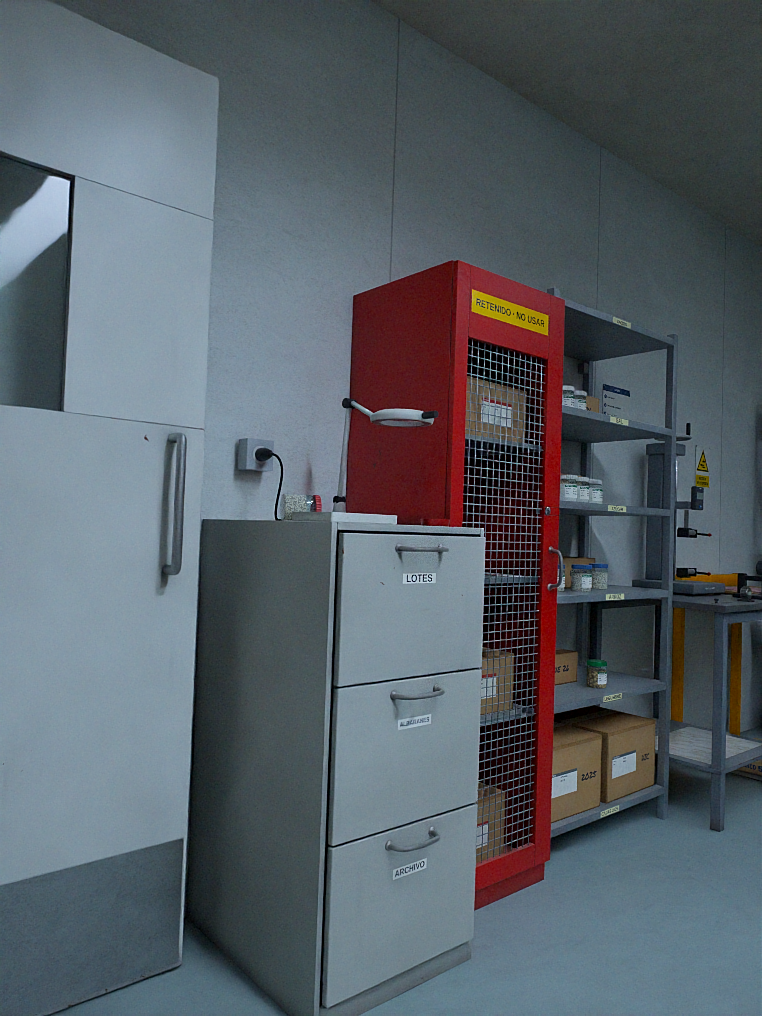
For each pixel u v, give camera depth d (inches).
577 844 97.17
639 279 132.12
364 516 65.73
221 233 78.77
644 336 104.64
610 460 126.05
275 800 64.17
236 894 68.41
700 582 124.29
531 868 85.35
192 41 76.68
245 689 68.93
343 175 89.33
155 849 65.50
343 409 89.23
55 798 60.13
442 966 67.74
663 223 137.52
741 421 158.12
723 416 152.79
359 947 60.50
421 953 64.97
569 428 104.63
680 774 127.71
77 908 61.17
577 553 119.86
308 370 85.95
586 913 79.43
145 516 65.05
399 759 63.37
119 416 63.59
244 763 68.44
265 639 66.67
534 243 112.93
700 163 129.03
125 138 63.99
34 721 59.11
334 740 59.21
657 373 136.01
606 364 125.35
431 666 65.85
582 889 84.81
